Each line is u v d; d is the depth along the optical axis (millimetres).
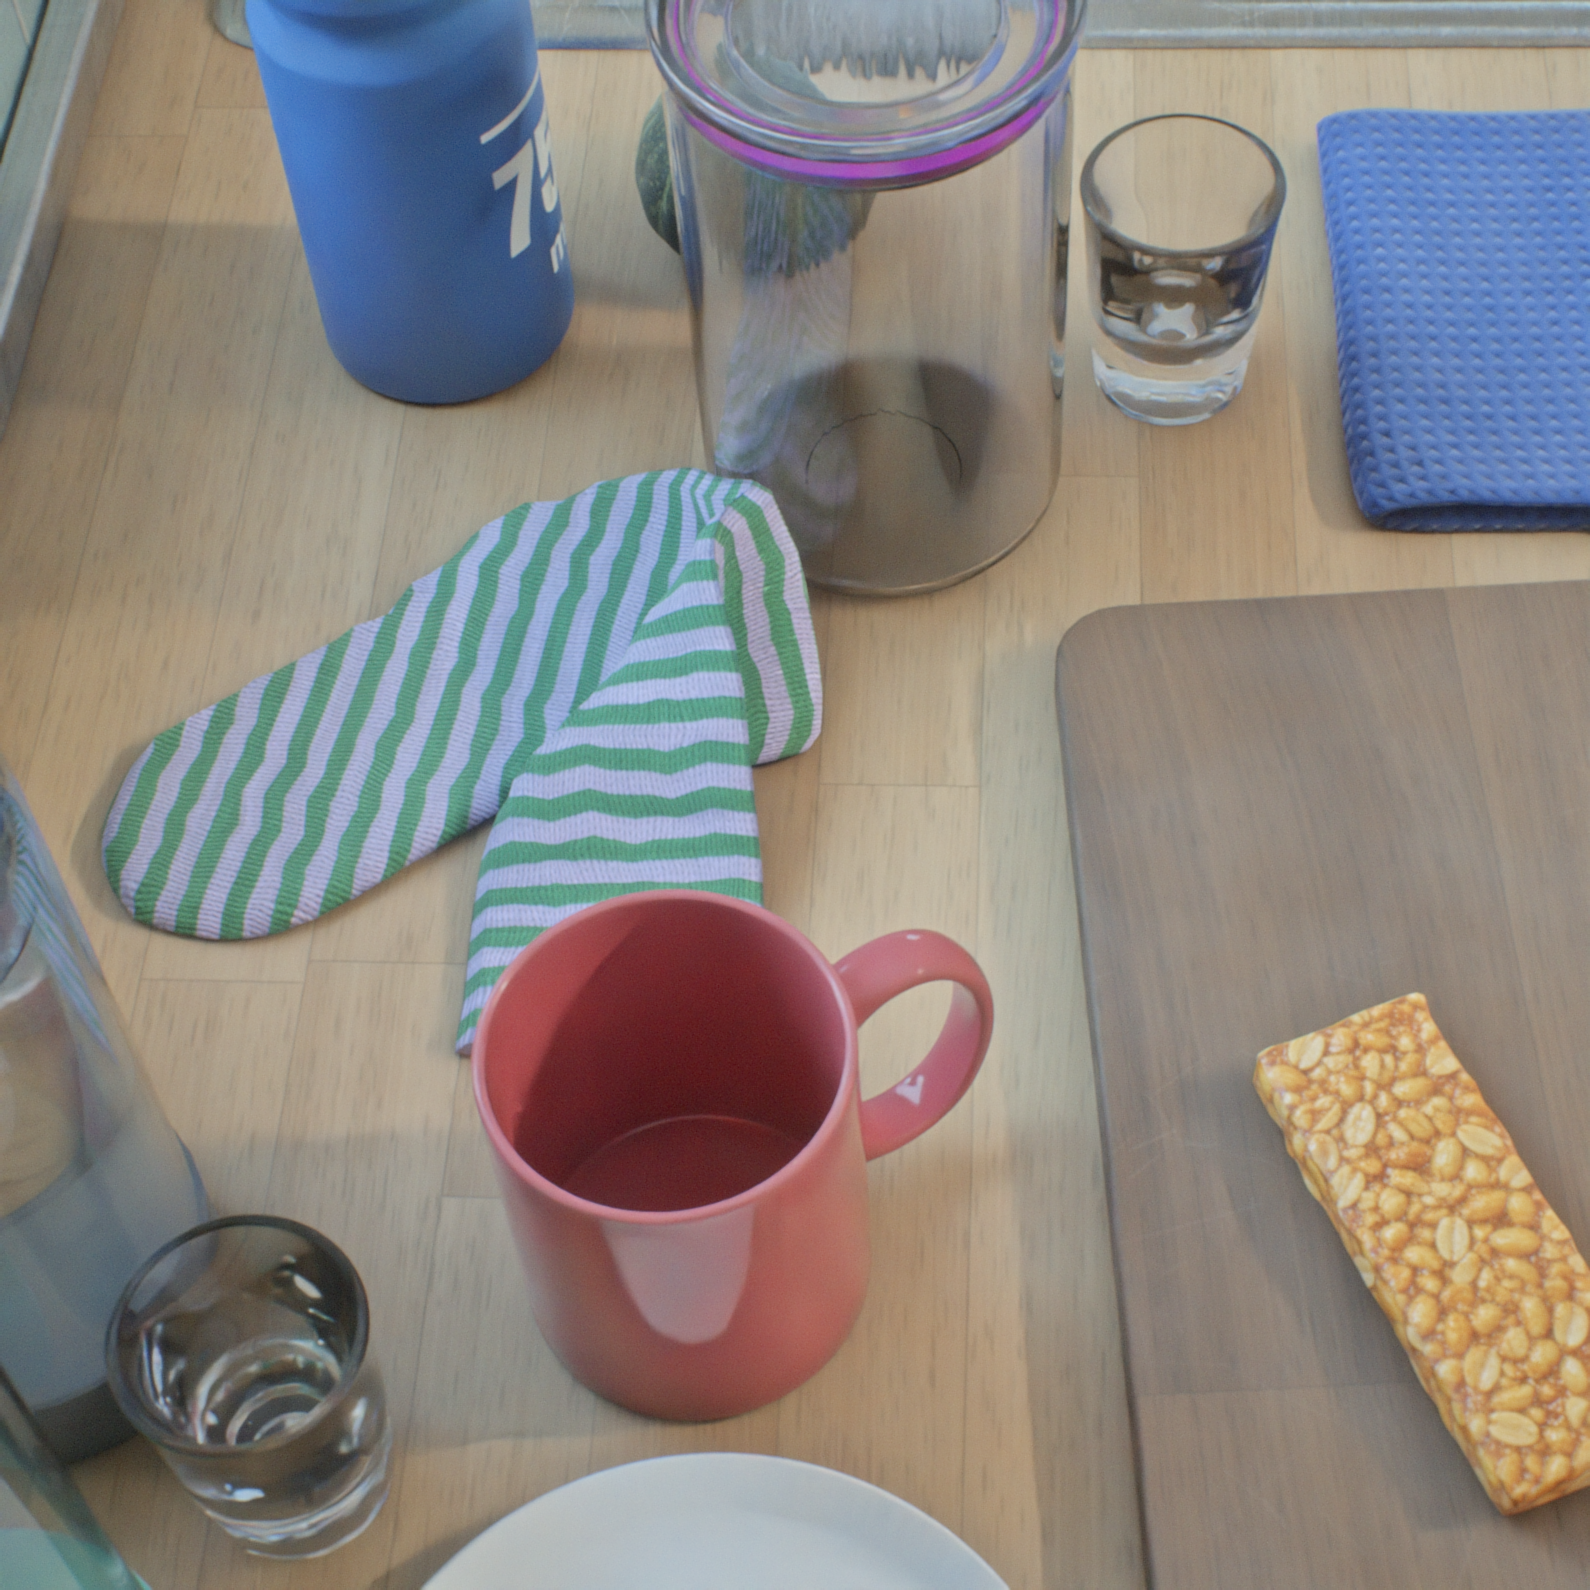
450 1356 698
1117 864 748
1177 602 796
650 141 875
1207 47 943
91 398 881
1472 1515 646
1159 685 780
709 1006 687
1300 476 840
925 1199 715
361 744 793
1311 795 757
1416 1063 695
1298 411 854
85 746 807
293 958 764
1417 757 762
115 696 816
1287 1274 681
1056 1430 679
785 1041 685
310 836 777
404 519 848
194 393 880
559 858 763
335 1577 668
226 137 944
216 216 923
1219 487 839
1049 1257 704
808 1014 665
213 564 842
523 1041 661
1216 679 780
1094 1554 662
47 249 908
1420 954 729
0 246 889
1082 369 867
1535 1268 663
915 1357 692
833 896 766
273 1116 737
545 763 769
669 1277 626
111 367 888
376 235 816
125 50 970
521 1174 615
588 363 879
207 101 954
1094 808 758
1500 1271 663
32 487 862
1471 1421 644
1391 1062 695
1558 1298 659
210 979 762
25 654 826
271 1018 754
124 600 836
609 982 673
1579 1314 656
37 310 900
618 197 919
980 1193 715
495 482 854
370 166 795
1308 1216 689
